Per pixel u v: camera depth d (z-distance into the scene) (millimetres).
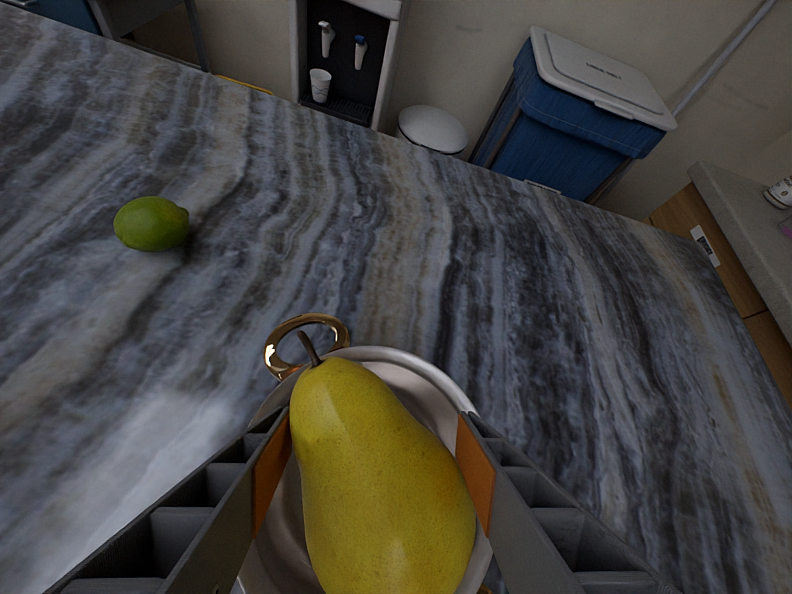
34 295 296
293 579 217
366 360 253
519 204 577
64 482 237
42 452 242
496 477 86
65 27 502
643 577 56
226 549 68
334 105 1058
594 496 336
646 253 604
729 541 350
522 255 507
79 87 444
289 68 1302
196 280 344
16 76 425
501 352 400
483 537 207
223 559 67
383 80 949
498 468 85
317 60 1014
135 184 386
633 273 560
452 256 465
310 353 112
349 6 888
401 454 102
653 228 660
